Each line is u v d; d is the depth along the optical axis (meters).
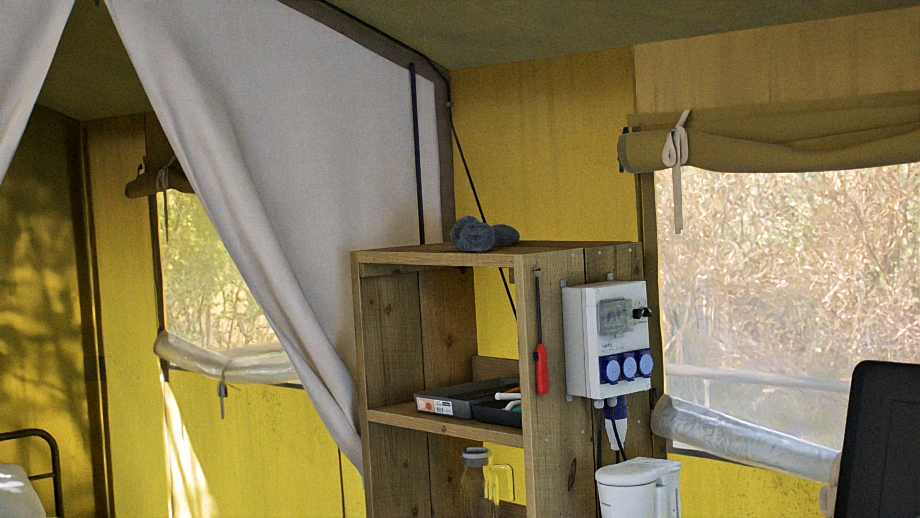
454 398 3.535
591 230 3.581
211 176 3.486
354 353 3.808
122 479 5.807
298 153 3.668
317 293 3.751
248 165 3.570
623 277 3.319
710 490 3.350
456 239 3.379
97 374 5.889
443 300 3.784
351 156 3.757
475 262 3.241
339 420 3.728
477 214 3.920
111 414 5.837
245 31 3.545
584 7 3.248
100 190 5.735
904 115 2.829
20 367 5.680
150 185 5.181
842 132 2.954
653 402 3.417
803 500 3.140
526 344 3.129
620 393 3.163
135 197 5.269
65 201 5.792
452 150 3.963
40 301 5.728
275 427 4.854
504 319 3.872
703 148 3.160
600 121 3.525
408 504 3.717
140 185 5.217
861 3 2.869
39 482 5.737
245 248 3.572
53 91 5.414
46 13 3.219
